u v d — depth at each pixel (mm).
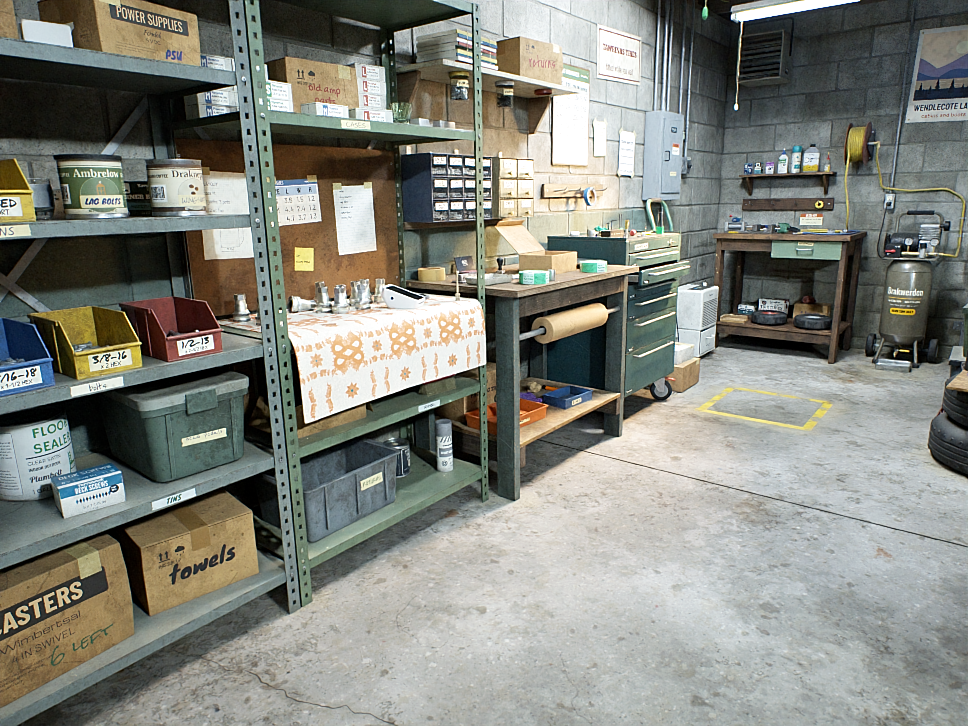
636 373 3511
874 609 1929
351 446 2471
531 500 2663
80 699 1634
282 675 1704
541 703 1594
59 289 1779
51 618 1485
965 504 2562
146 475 1703
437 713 1569
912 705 1567
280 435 1842
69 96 1736
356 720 1552
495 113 3112
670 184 4459
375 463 2218
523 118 3287
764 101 5201
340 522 2157
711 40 4998
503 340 2527
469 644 1809
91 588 1550
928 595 1991
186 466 1696
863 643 1785
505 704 1593
